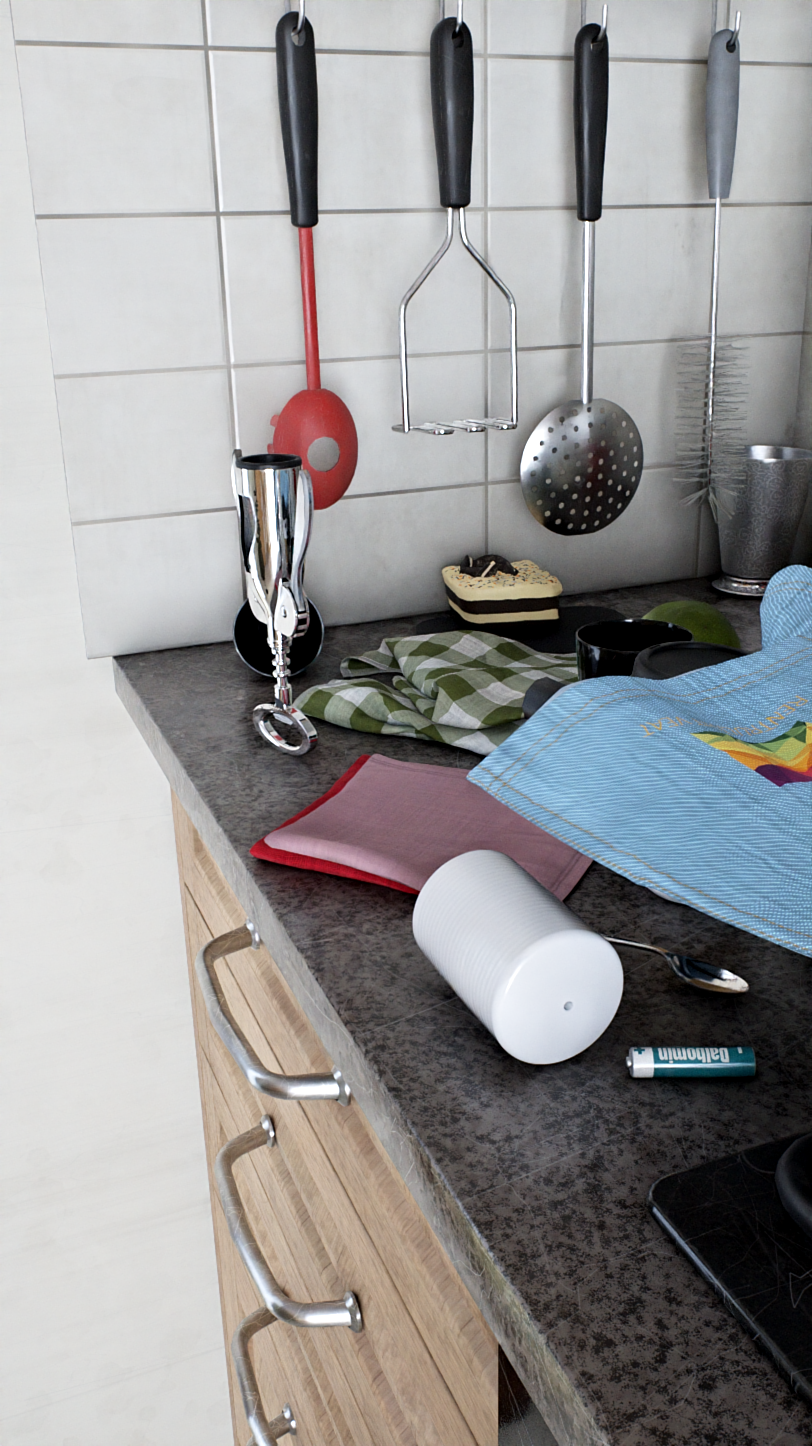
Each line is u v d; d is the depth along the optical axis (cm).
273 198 87.4
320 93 86.4
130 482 89.9
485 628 93.0
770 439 108.9
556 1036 45.2
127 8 80.5
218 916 86.7
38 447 87.7
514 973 44.0
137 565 92.0
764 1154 40.5
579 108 87.1
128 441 89.0
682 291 101.3
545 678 50.9
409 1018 49.2
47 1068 103.2
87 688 94.4
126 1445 118.9
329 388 93.1
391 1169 59.7
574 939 44.5
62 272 83.9
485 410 98.3
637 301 100.1
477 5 88.4
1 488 87.6
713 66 89.6
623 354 101.2
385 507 97.8
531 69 91.2
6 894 97.1
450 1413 54.3
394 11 86.5
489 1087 45.0
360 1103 48.6
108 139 82.4
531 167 93.5
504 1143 42.2
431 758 73.7
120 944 102.1
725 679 52.1
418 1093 44.8
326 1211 72.4
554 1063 46.3
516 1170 41.0
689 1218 38.0
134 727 96.7
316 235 89.3
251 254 88.1
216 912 87.2
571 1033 45.4
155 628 94.0
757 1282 35.6
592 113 87.2
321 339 91.8
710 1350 34.2
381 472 96.7
